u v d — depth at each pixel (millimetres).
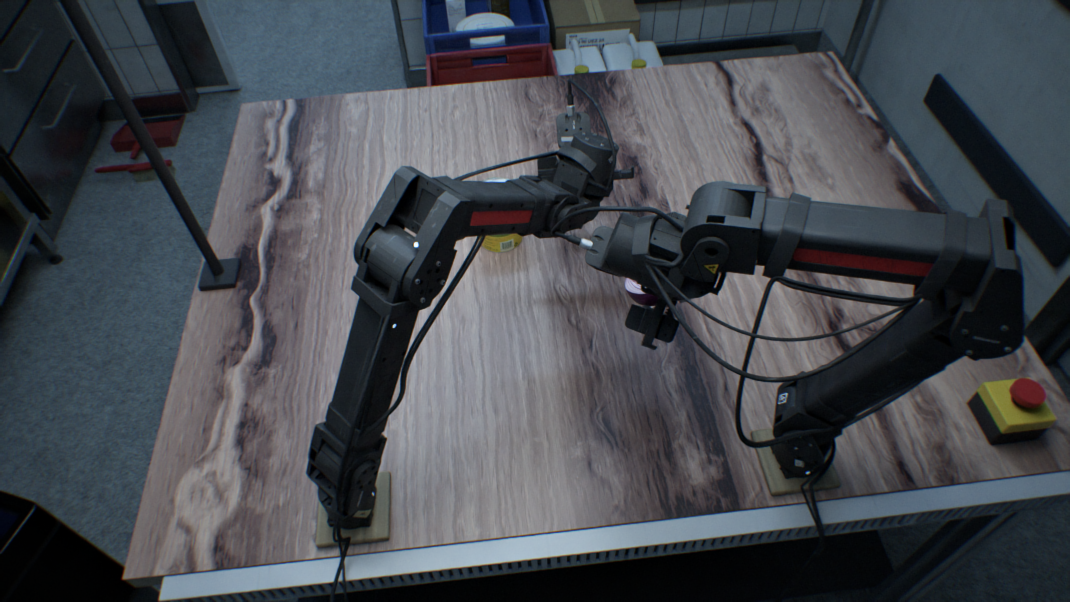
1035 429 926
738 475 937
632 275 721
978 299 596
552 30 2551
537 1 2408
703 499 917
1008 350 623
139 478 1946
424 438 986
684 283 715
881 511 902
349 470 805
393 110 1468
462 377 1048
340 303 1145
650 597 1479
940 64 2321
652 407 1006
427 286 720
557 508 916
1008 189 2053
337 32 3381
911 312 704
